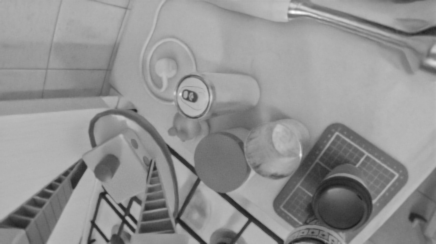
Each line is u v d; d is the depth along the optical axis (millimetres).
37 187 539
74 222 718
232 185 374
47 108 424
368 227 341
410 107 297
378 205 329
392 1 262
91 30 502
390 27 267
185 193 584
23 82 447
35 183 529
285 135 392
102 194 714
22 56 419
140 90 546
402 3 258
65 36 465
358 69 325
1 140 415
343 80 338
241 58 415
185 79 305
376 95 317
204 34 445
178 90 309
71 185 181
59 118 489
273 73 391
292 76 376
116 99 580
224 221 537
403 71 296
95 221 770
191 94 300
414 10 279
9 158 447
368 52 315
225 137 369
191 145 493
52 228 148
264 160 362
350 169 300
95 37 520
